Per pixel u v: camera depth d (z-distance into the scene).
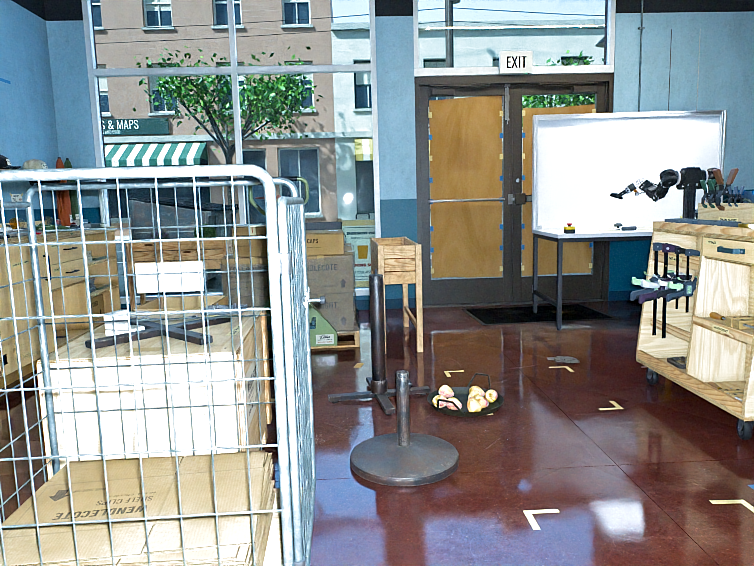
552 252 6.031
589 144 5.326
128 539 1.361
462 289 6.018
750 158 5.909
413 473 2.286
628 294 6.028
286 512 1.220
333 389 3.451
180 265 1.816
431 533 1.945
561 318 4.770
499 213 5.951
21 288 3.738
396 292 5.911
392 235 5.834
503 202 5.922
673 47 5.728
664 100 5.791
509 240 5.974
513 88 5.778
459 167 5.870
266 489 1.654
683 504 2.082
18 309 3.696
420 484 2.269
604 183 5.374
